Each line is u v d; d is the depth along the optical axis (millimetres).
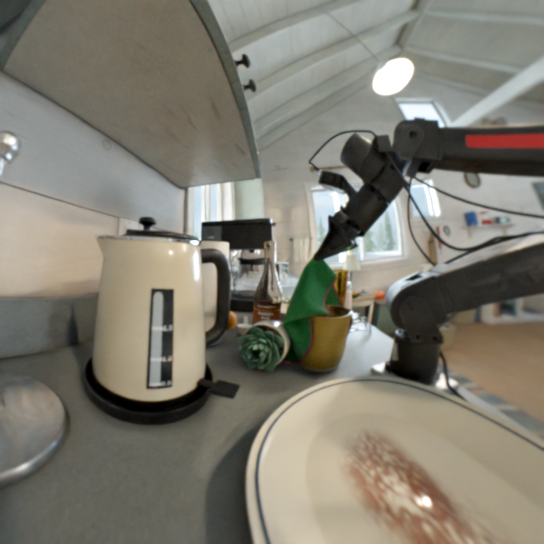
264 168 2518
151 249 181
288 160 2334
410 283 85
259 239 562
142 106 314
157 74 239
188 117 339
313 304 206
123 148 464
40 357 196
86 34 159
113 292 176
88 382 153
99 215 388
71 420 96
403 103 1138
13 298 203
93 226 372
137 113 333
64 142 313
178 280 177
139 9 131
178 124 363
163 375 139
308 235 2011
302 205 2128
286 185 2299
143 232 187
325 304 232
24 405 84
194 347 166
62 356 220
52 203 293
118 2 118
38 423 71
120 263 184
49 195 287
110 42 178
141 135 408
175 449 77
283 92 1830
